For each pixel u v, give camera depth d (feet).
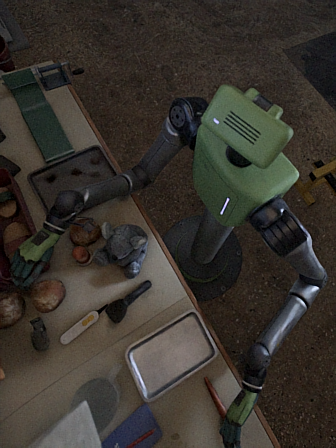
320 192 7.845
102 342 3.274
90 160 4.117
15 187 3.511
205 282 6.277
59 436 1.324
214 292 6.225
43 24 8.663
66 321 3.300
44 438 1.223
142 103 8.086
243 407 2.817
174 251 6.436
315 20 10.814
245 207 2.717
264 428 3.193
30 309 3.292
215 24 9.853
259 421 3.208
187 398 3.188
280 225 2.613
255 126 2.041
